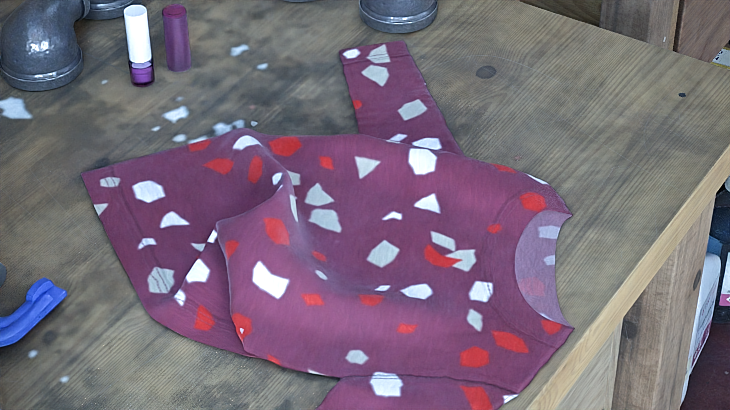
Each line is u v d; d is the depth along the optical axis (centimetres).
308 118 120.0
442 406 96.9
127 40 121.0
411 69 124.2
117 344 101.8
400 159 113.9
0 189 113.8
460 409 96.9
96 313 104.0
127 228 109.9
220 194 112.6
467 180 112.1
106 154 116.8
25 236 109.9
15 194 113.3
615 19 137.8
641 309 130.3
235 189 112.8
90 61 125.9
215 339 101.6
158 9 131.6
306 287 102.3
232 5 132.0
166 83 123.6
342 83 123.5
